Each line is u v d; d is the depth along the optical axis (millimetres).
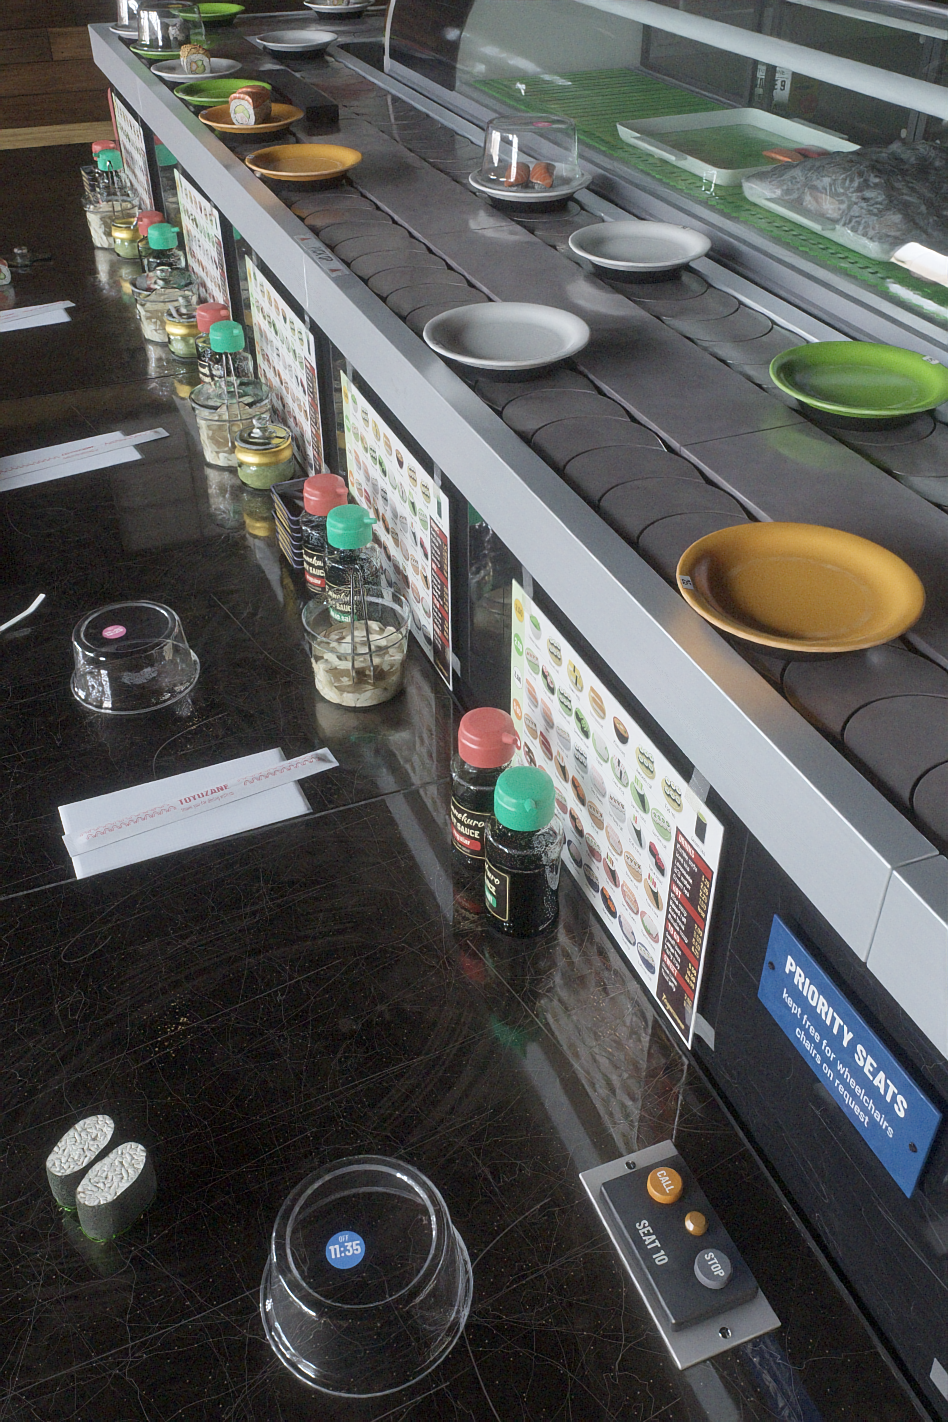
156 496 1611
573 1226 804
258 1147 851
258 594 1420
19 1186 829
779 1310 761
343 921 1017
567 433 1003
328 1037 924
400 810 1125
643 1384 727
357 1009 945
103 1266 785
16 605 1403
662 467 954
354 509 1272
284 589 1428
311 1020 937
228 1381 729
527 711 1062
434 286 1287
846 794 644
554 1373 732
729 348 1147
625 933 970
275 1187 827
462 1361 737
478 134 1796
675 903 869
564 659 956
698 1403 718
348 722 1229
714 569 793
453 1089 887
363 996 955
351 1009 945
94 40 2514
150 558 1485
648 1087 888
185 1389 726
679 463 959
